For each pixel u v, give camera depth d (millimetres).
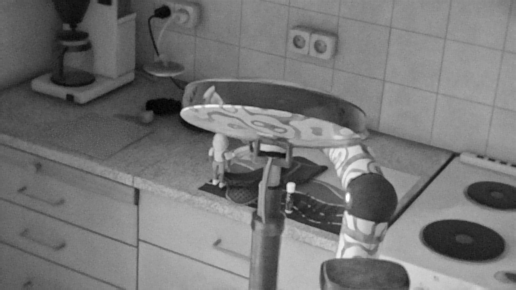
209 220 2230
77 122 2540
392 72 2525
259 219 1549
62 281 2561
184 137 2500
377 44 2520
